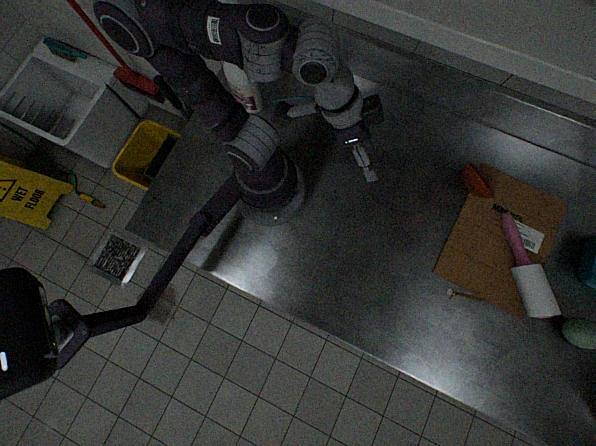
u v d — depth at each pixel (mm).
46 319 213
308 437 1348
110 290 1516
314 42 222
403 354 583
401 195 652
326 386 1390
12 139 1575
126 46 274
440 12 254
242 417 1373
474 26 250
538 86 557
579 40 244
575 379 565
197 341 1451
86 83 1471
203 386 1407
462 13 253
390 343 588
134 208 1606
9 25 1357
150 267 1535
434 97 676
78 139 1389
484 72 580
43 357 202
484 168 655
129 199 1618
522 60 247
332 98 270
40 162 1682
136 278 1525
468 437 1328
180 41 256
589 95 249
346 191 658
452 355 580
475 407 560
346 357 1415
